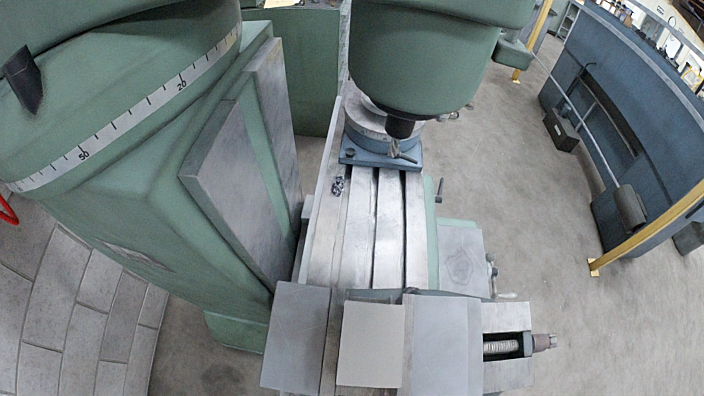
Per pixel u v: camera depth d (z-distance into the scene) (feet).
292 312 1.113
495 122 7.039
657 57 2.799
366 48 0.625
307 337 1.058
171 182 0.645
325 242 1.712
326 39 4.106
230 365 3.442
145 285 3.293
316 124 5.817
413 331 1.086
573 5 11.965
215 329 3.203
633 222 3.611
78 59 0.374
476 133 6.664
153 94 0.570
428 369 1.000
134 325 2.935
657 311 3.841
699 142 2.076
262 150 1.228
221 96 0.849
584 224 5.279
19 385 0.708
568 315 4.049
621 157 4.600
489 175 5.872
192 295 1.985
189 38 0.588
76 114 0.412
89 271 2.176
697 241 4.002
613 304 4.102
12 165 0.339
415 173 2.073
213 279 1.214
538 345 1.189
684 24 7.306
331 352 1.021
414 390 0.948
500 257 4.737
